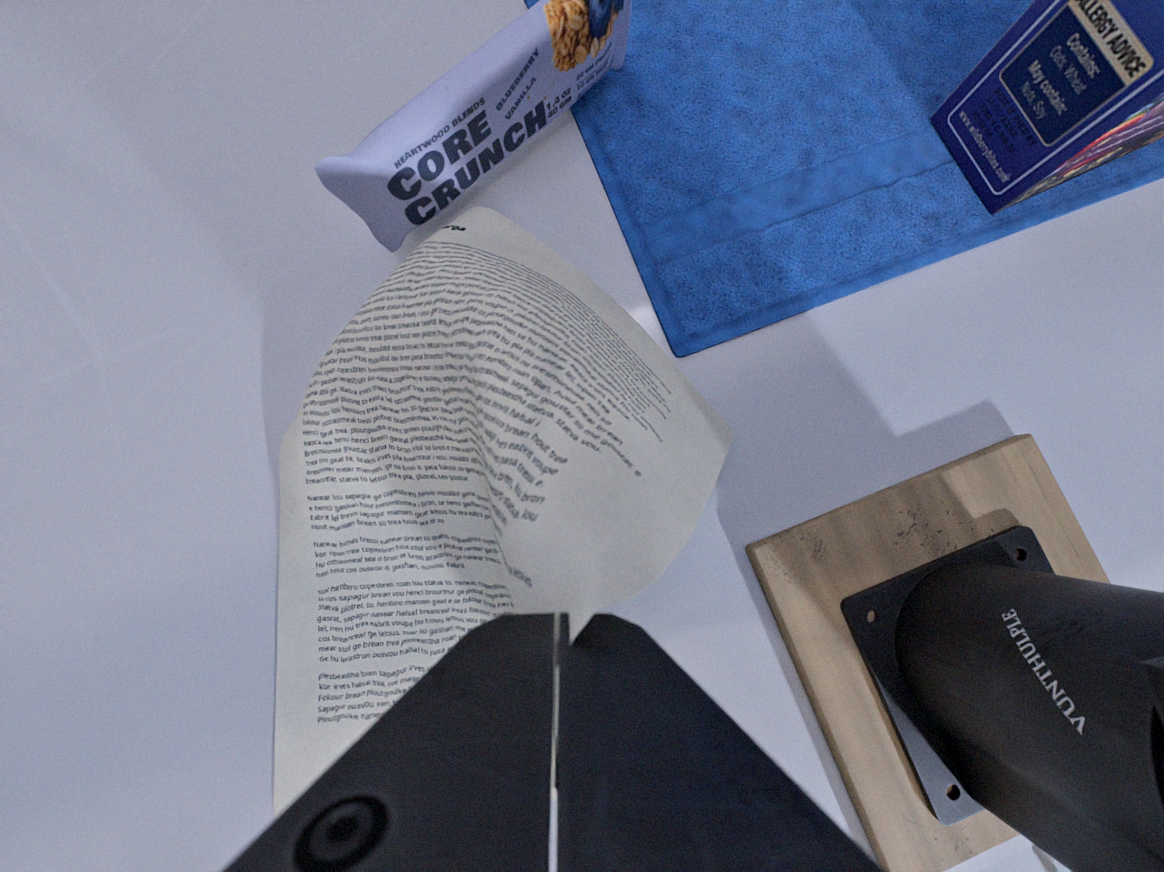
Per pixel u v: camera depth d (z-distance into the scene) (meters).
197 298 0.221
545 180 0.235
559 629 0.084
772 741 0.195
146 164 0.231
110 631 0.197
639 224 0.228
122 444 0.209
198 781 0.189
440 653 0.197
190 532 0.204
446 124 0.182
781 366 0.222
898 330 0.226
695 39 0.245
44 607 0.198
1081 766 0.121
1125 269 0.233
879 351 0.224
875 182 0.234
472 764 0.054
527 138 0.220
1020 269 0.232
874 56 0.246
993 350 0.225
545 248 0.216
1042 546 0.202
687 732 0.060
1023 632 0.142
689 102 0.239
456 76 0.179
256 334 0.219
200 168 0.232
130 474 0.207
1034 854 0.193
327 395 0.194
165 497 0.206
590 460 0.113
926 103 0.242
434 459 0.188
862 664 0.193
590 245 0.229
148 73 0.240
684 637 0.201
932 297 0.229
